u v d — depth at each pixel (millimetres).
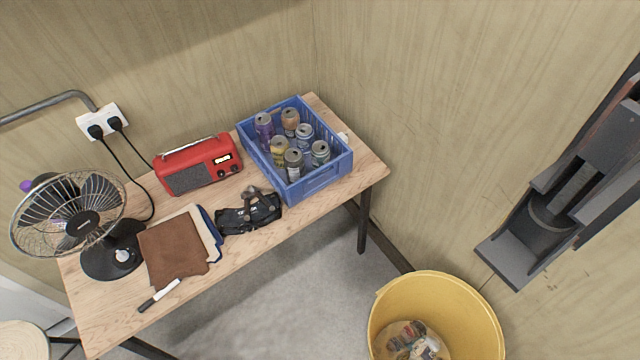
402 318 1722
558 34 669
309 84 1601
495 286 1250
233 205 1268
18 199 1175
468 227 1210
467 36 837
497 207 1042
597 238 815
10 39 891
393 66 1118
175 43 1135
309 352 1685
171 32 1105
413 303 1578
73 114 1098
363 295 1824
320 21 1345
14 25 878
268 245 1182
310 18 1370
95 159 1239
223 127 1477
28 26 895
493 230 1108
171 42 1125
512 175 933
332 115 1493
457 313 1467
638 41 574
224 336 1732
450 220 1280
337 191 1290
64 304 1619
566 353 1109
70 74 1020
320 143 1251
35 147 1097
